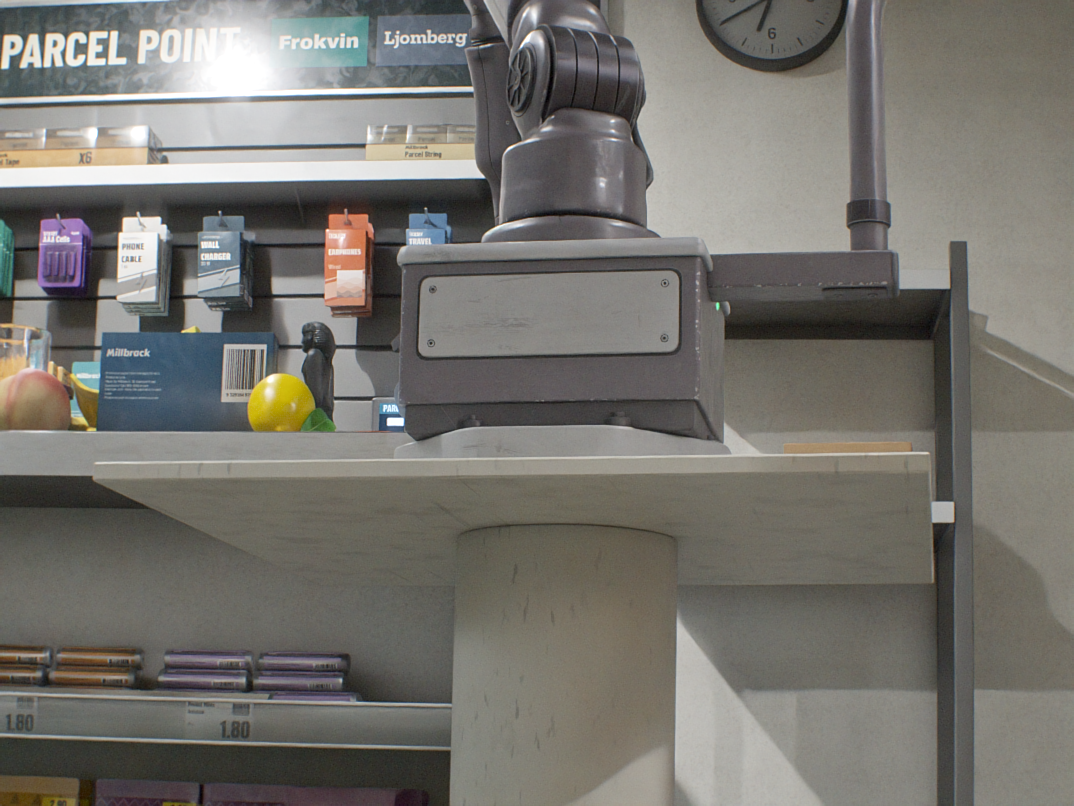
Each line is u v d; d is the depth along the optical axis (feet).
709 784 13.013
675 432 4.692
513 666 4.676
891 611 13.114
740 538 4.874
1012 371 13.331
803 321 13.360
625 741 4.655
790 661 13.113
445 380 4.767
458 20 14.027
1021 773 12.846
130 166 13.474
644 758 4.680
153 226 13.478
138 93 14.141
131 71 14.178
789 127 13.773
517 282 4.771
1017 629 13.018
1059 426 13.236
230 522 4.805
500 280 4.779
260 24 14.155
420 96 14.024
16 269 14.003
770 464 4.074
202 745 6.820
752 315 13.244
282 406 6.521
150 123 14.113
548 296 4.752
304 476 4.233
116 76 14.181
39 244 14.022
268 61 14.097
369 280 13.361
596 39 5.087
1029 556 13.098
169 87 14.128
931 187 13.609
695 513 4.538
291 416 6.523
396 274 13.749
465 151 13.358
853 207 4.845
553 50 5.024
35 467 6.392
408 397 4.775
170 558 6.949
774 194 13.695
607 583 4.700
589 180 4.946
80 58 14.233
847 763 12.959
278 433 6.341
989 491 13.199
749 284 4.827
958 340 12.111
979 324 13.408
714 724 13.081
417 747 6.174
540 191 4.955
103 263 13.952
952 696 12.849
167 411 6.812
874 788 12.914
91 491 6.678
